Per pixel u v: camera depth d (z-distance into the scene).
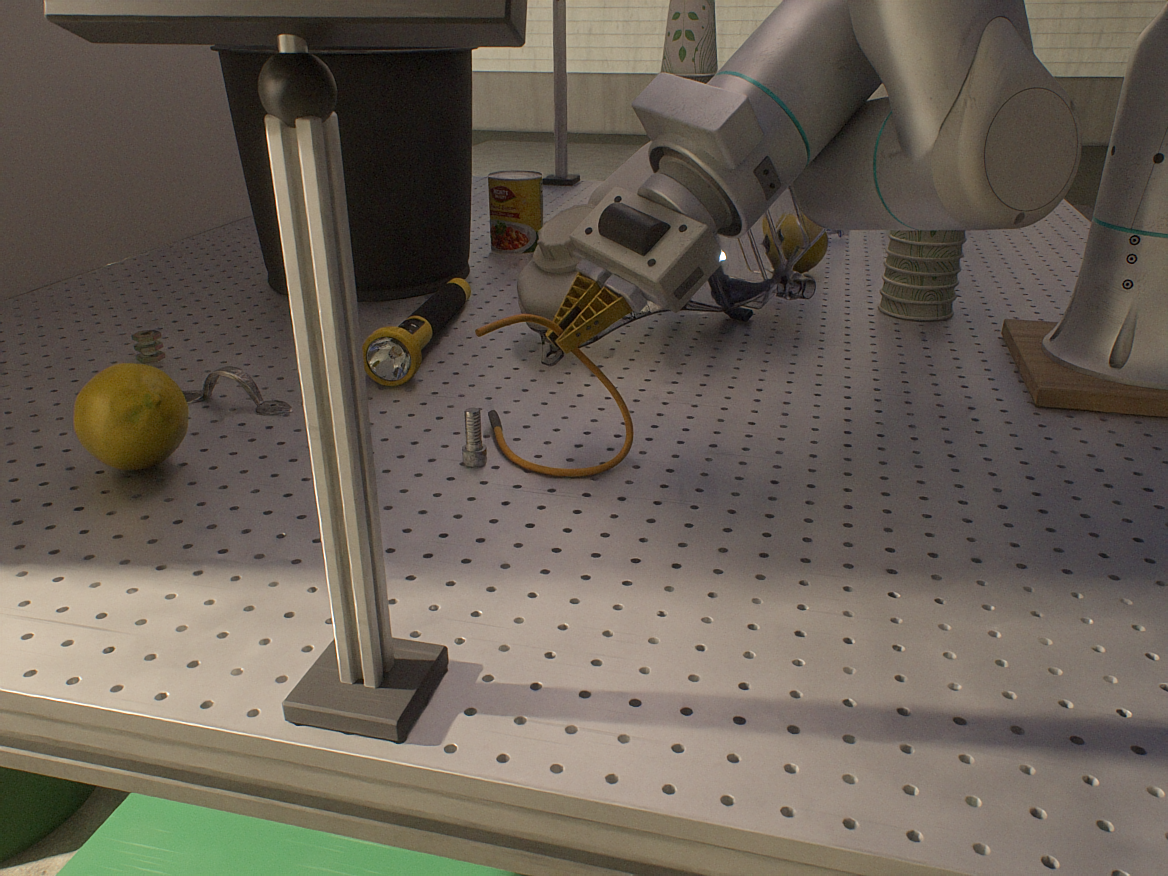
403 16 0.318
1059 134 0.614
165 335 0.973
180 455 0.711
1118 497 0.647
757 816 0.392
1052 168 0.618
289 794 0.474
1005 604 0.532
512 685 0.468
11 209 1.087
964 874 0.368
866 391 0.827
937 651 0.493
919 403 0.802
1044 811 0.395
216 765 0.453
